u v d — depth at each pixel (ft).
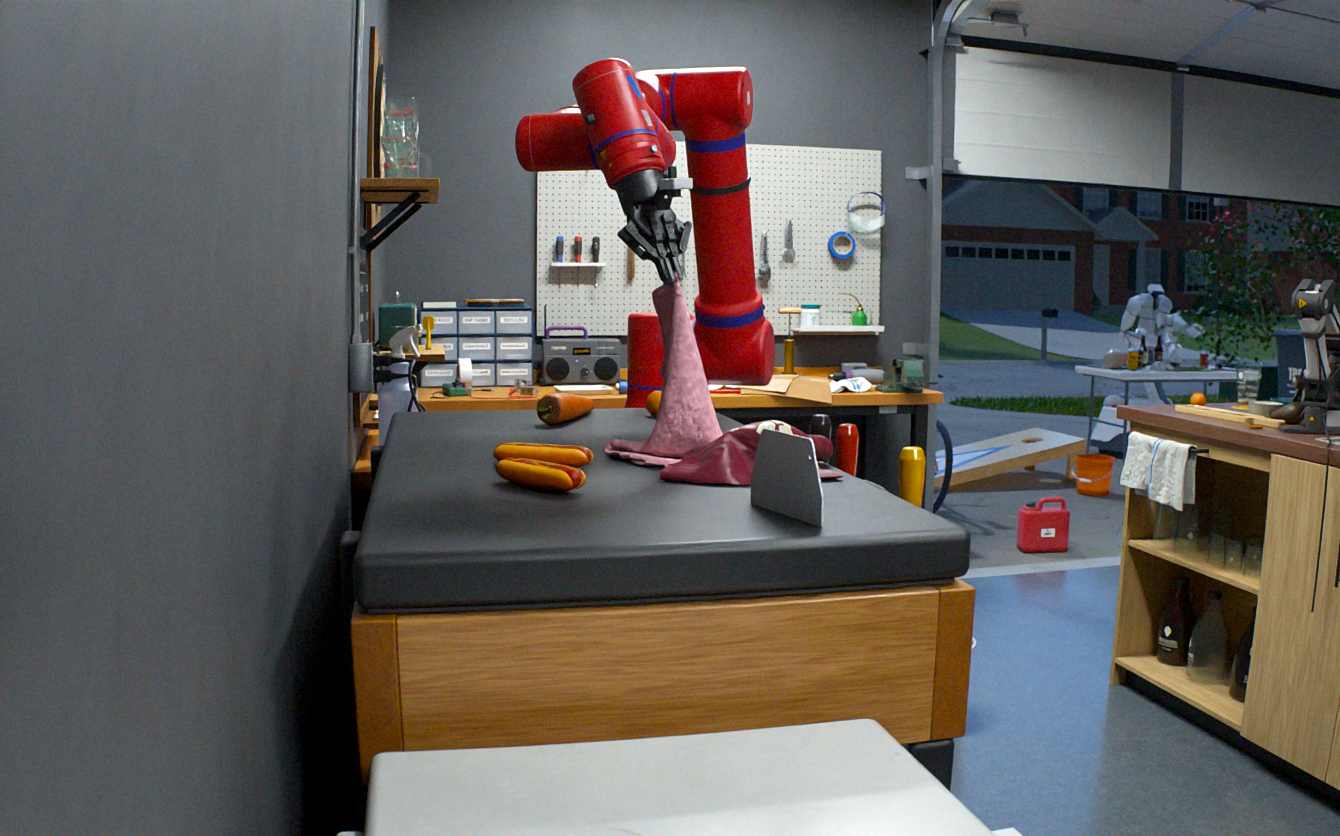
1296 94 16.189
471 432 6.419
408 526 3.956
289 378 4.318
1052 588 15.302
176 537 2.288
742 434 5.014
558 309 14.253
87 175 1.652
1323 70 15.600
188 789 2.213
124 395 1.902
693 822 2.994
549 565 3.662
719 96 7.469
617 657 3.726
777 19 14.557
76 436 1.611
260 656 3.342
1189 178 15.955
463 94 13.772
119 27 1.780
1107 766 9.369
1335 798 8.192
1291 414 9.683
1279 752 8.663
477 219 13.983
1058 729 10.279
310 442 5.044
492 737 3.660
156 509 2.120
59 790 1.403
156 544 2.107
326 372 5.889
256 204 3.452
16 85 1.304
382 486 4.711
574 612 3.692
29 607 1.361
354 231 7.471
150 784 1.908
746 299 8.263
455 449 5.773
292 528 4.296
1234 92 15.912
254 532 3.355
